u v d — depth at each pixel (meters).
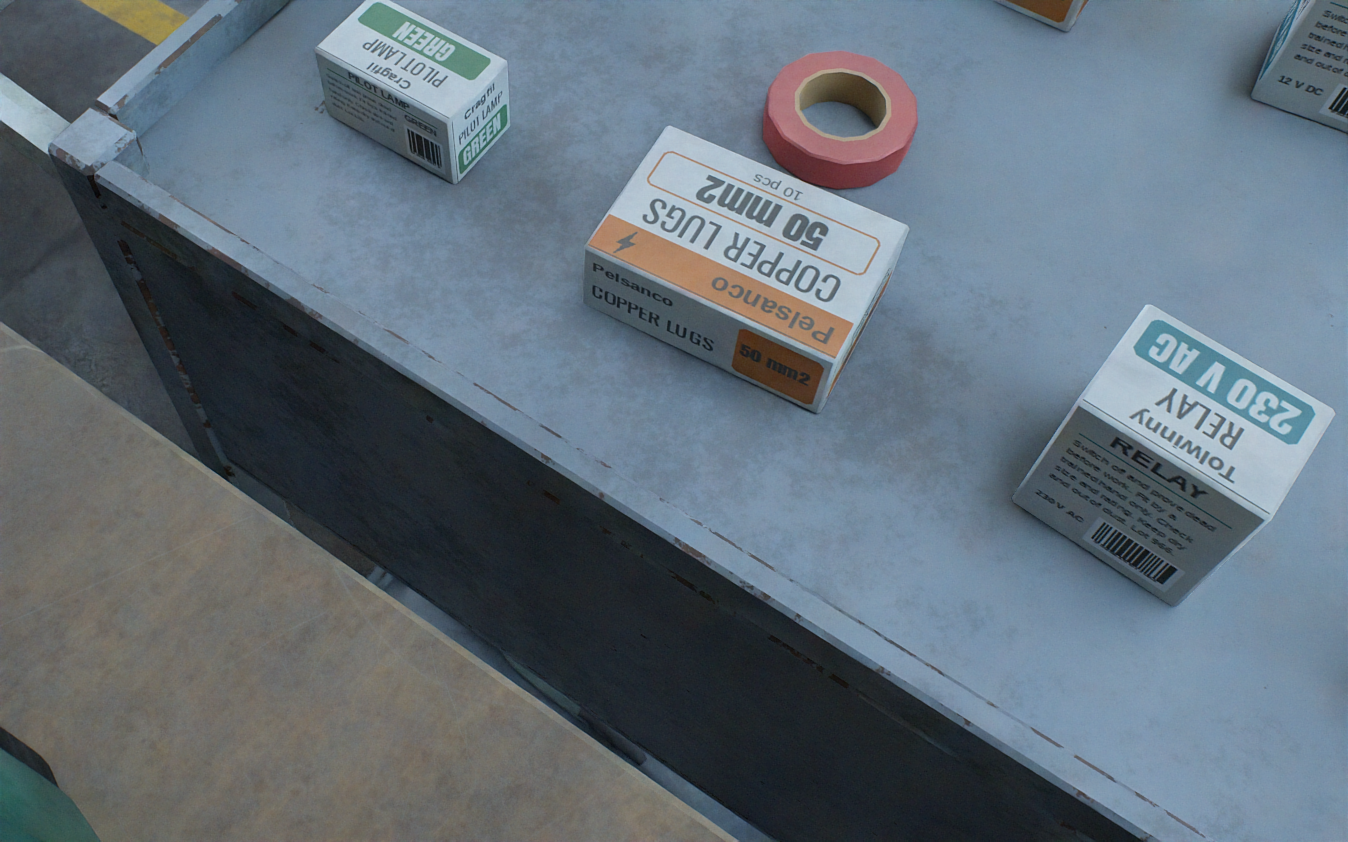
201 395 0.676
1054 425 0.486
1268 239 0.527
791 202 0.496
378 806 0.387
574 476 0.453
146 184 0.525
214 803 0.388
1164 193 0.541
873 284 0.475
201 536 0.433
